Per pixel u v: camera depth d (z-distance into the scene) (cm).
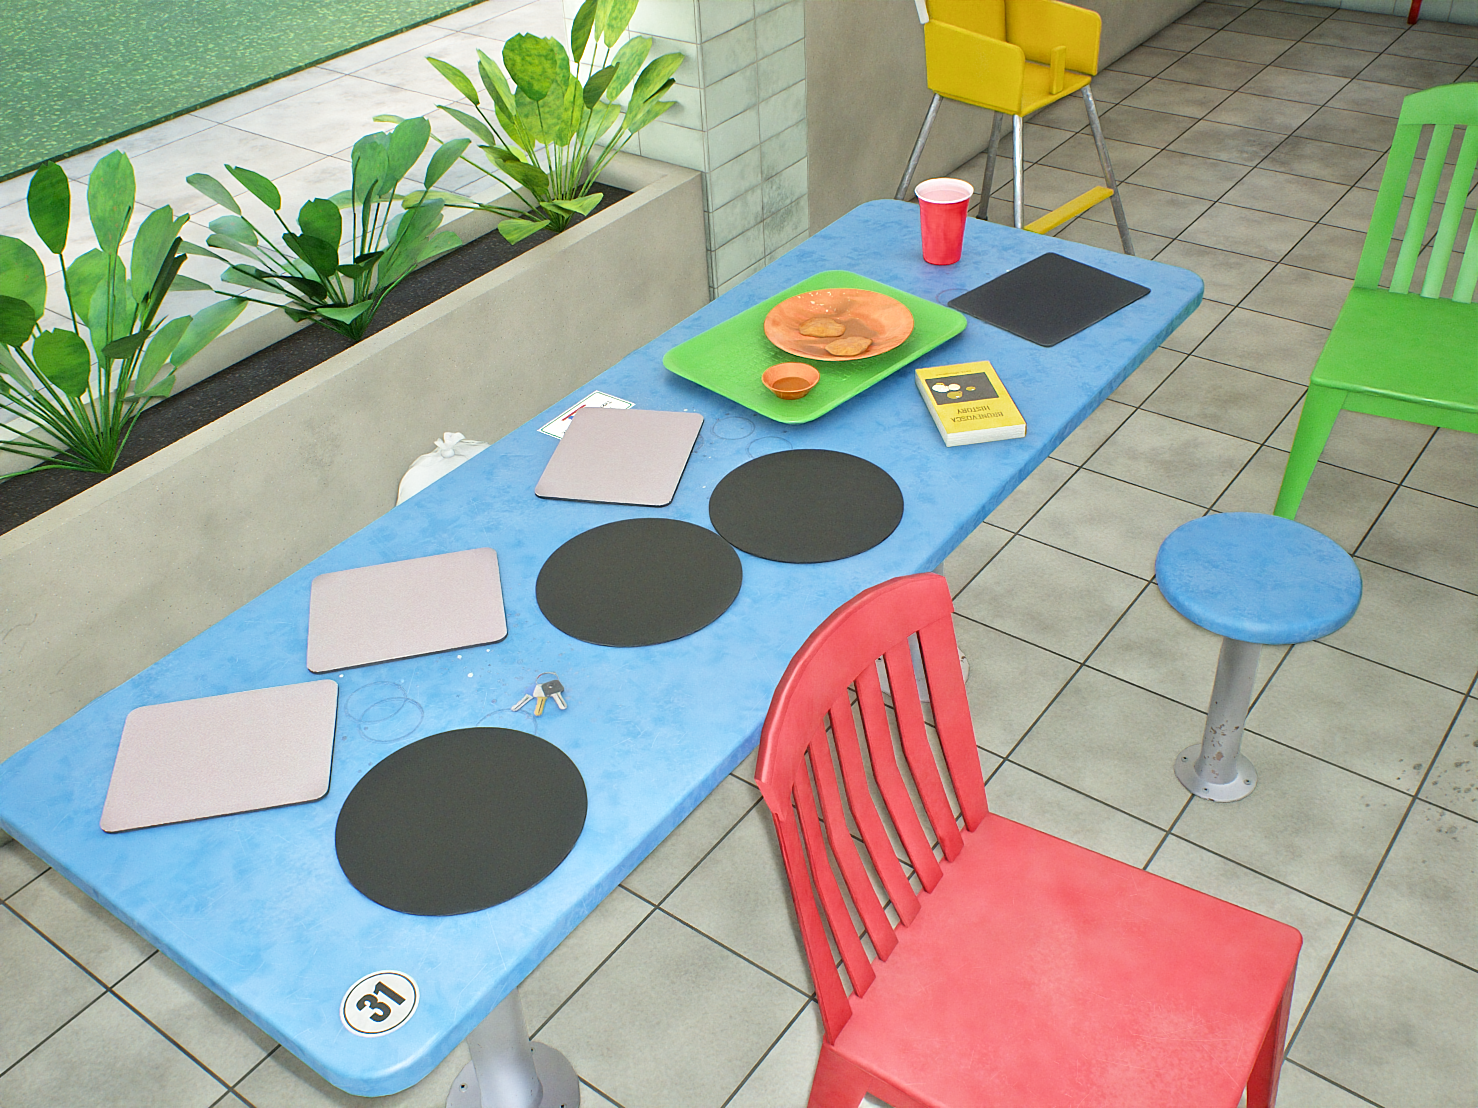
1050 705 263.3
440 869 140.9
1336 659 269.5
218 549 263.9
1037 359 214.6
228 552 265.9
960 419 198.2
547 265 309.6
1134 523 306.3
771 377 210.2
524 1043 194.6
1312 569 220.1
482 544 184.2
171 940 136.2
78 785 153.2
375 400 282.6
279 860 143.4
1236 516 231.5
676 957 222.8
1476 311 282.2
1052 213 369.3
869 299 227.2
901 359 215.5
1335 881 228.5
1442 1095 198.7
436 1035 126.5
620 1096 204.3
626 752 153.0
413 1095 206.2
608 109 330.5
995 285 233.6
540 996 218.4
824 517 184.7
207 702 161.8
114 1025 218.3
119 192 244.9
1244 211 426.0
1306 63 521.6
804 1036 210.6
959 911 172.6
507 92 307.4
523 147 326.4
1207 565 222.1
